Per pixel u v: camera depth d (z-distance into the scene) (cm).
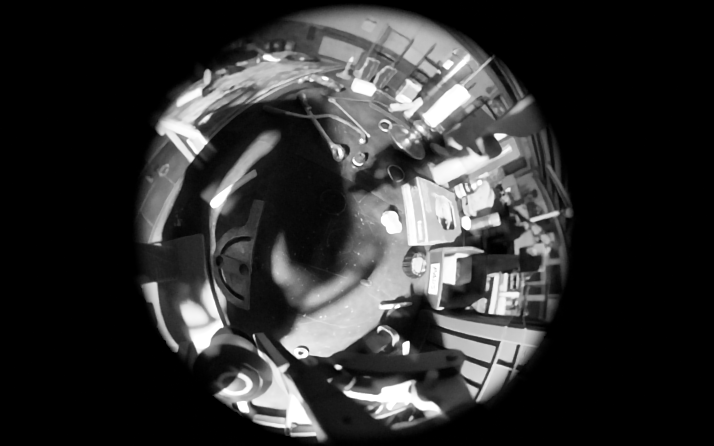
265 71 32.6
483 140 26.9
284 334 20.8
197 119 17.4
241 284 17.8
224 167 22.7
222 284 16.0
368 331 27.8
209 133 20.2
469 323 18.3
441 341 22.1
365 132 41.6
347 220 32.5
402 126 48.7
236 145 24.7
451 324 22.4
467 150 34.8
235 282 17.4
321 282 27.2
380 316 29.9
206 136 20.4
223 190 22.1
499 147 23.7
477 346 13.4
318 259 28.1
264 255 23.9
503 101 124.4
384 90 66.5
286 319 22.2
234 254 18.6
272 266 24.1
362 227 33.5
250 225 21.0
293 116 33.5
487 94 142.9
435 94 35.5
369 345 23.8
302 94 34.8
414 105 47.3
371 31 111.9
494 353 9.1
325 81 38.9
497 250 237.5
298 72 40.2
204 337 11.0
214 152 21.5
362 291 29.9
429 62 153.0
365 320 28.3
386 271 33.3
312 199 30.4
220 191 21.7
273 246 25.1
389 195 39.1
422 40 101.4
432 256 38.6
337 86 42.2
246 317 18.6
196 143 20.5
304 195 29.9
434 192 37.4
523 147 171.5
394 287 33.2
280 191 28.0
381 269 33.0
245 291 17.8
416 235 35.1
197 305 12.9
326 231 30.1
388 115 49.7
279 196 27.7
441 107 26.8
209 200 20.1
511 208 217.7
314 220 29.6
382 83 59.0
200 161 19.3
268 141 28.8
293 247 26.7
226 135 23.5
